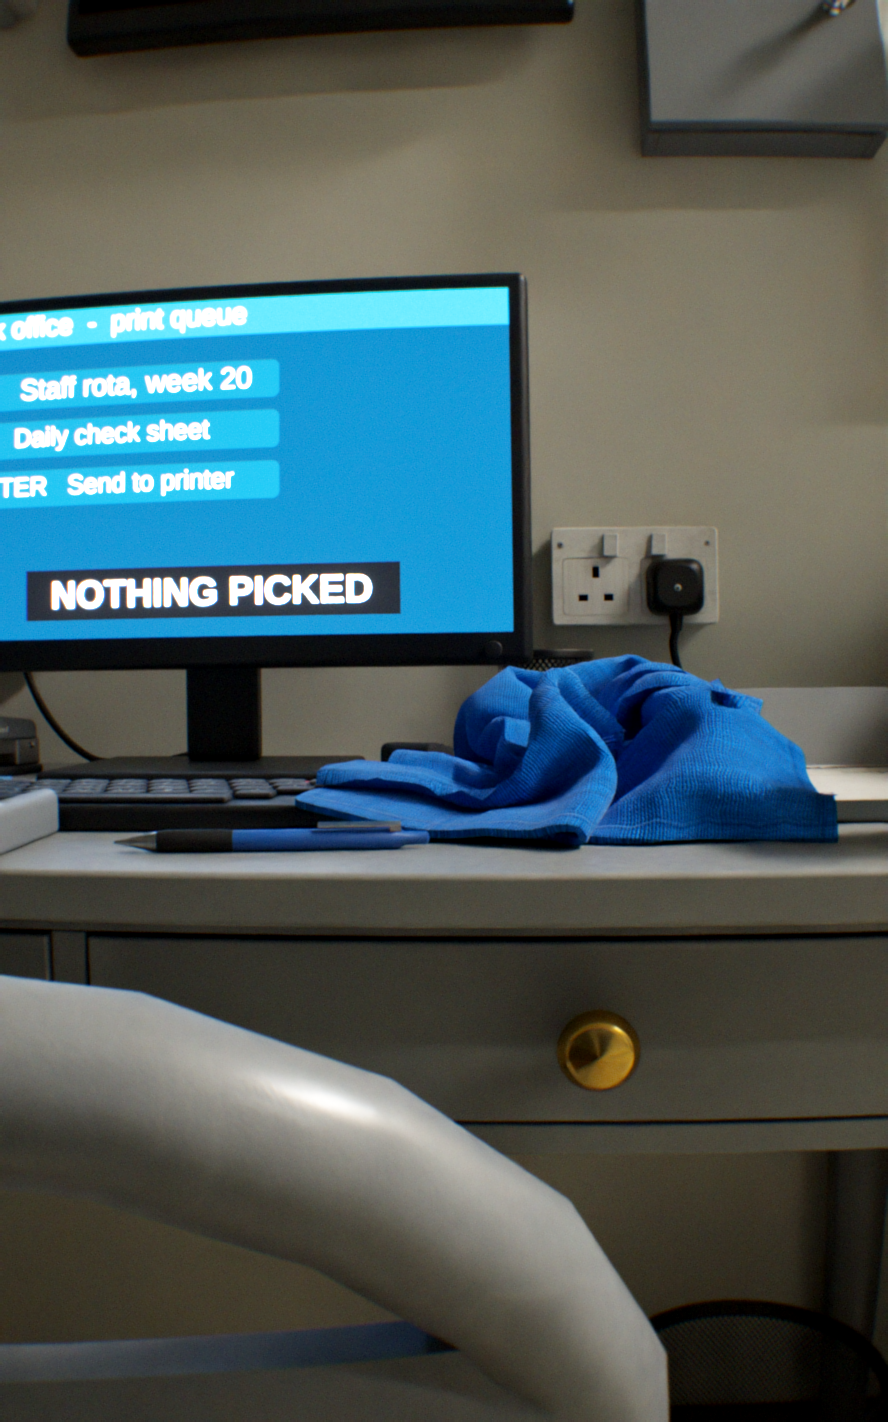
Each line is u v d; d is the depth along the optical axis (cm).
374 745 105.9
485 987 48.9
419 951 49.1
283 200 105.9
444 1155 11.8
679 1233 104.5
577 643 104.6
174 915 45.9
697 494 103.7
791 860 46.7
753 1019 48.1
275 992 49.5
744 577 103.5
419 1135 11.7
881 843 50.6
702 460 103.6
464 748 73.5
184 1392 11.9
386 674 105.7
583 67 103.9
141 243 106.9
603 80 103.8
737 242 103.2
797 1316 92.3
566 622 100.8
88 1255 108.4
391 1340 12.7
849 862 45.8
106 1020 10.9
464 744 73.6
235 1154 10.7
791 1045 48.0
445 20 99.6
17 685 108.1
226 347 88.6
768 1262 103.9
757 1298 104.0
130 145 106.9
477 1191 11.9
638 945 48.4
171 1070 10.8
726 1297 104.2
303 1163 10.9
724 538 103.6
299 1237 11.0
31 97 107.6
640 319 103.9
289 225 105.9
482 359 87.2
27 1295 108.9
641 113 101.5
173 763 89.2
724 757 53.1
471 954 48.9
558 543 100.7
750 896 44.3
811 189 102.6
